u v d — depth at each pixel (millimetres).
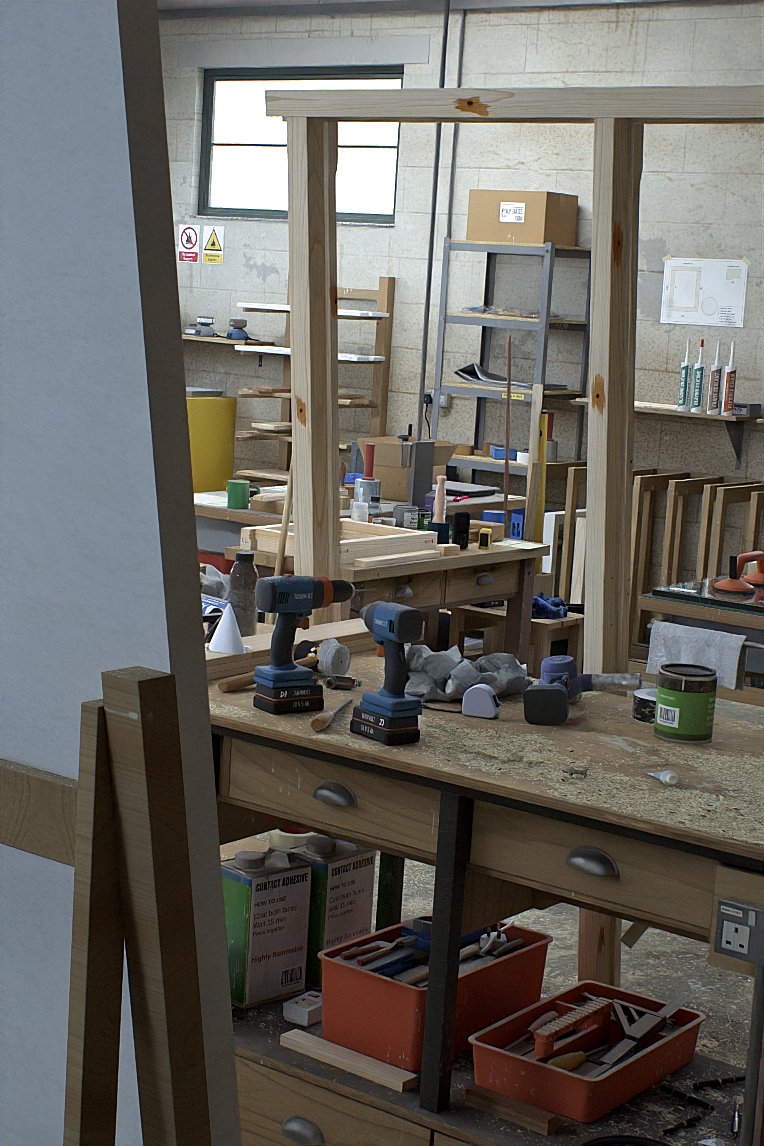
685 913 3212
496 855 3431
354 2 9958
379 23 9936
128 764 1658
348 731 3591
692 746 3645
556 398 9478
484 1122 3485
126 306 1585
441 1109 3515
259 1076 3732
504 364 9650
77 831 1683
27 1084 1940
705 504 8520
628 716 3868
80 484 1672
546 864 3369
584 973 4257
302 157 4297
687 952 5184
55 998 1877
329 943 4078
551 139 9385
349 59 10063
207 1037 1771
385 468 7609
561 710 3726
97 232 1584
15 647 1780
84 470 1665
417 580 6611
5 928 1897
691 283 8996
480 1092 3538
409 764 3388
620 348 3954
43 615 1745
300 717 3680
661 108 3748
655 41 9010
